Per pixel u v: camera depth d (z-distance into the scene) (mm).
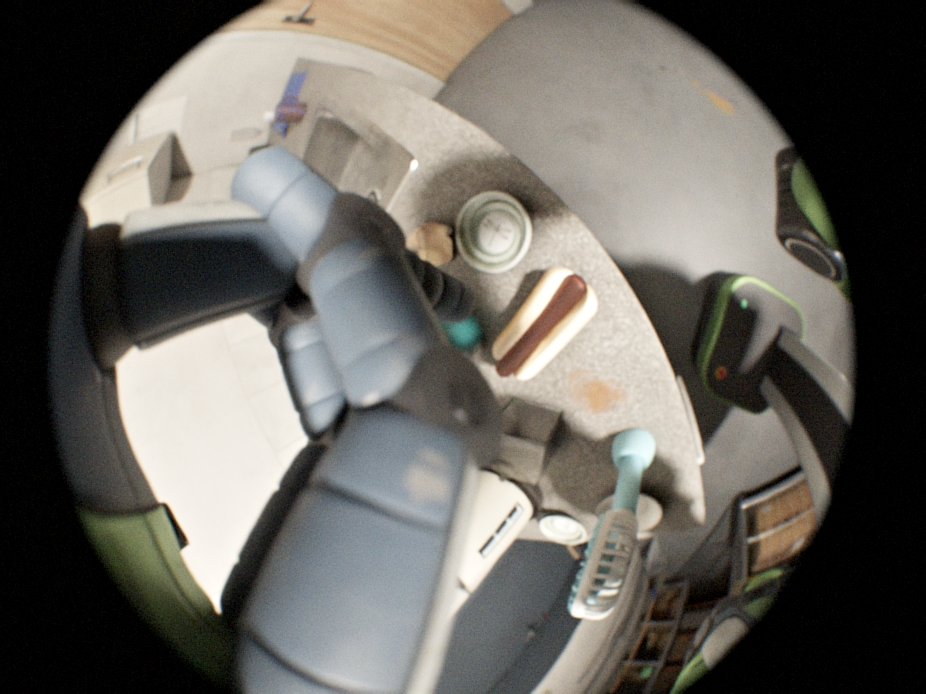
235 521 300
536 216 222
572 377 269
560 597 827
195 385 358
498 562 604
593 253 202
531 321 245
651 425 218
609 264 196
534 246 239
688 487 192
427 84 770
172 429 281
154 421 248
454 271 319
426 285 68
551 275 199
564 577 931
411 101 224
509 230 240
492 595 702
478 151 221
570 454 309
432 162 262
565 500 345
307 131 395
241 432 401
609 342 226
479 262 272
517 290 274
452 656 453
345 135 467
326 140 449
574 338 251
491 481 371
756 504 366
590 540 125
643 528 235
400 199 323
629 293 193
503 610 677
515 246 243
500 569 789
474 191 250
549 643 549
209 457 325
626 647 567
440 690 305
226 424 383
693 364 674
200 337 399
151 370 274
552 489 356
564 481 333
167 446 256
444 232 254
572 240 210
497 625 619
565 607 743
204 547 214
